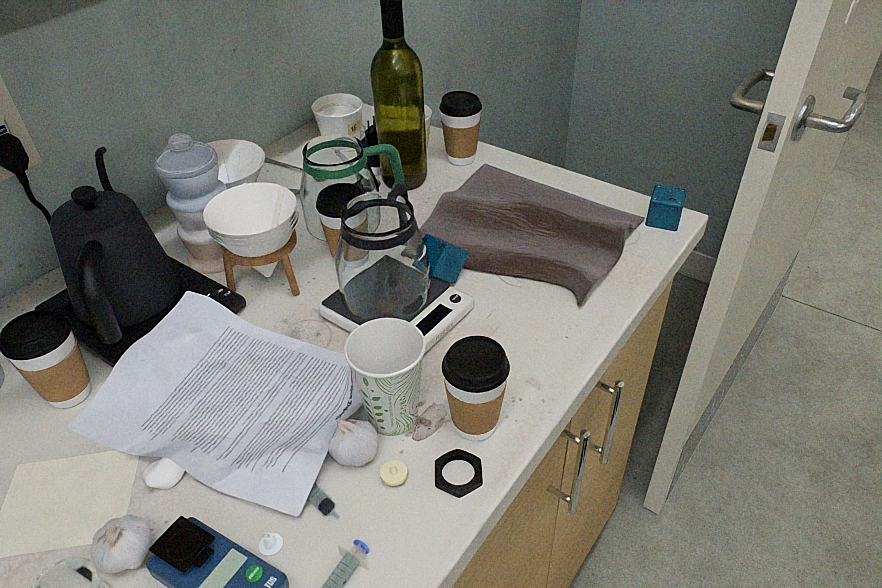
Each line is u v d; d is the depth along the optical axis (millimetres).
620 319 856
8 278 919
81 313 830
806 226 1865
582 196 1058
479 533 656
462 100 1075
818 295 2201
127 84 952
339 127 1146
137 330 832
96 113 932
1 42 809
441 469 692
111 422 756
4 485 703
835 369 1971
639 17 1914
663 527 1624
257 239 819
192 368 808
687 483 1709
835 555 1566
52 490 696
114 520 626
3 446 738
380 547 641
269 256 851
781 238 1466
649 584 1525
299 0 1143
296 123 1240
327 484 692
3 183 869
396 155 975
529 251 951
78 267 725
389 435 732
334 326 860
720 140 1974
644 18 1908
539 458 736
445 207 1021
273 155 1173
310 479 673
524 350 821
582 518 1252
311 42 1198
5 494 695
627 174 2216
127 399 774
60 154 913
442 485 678
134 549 614
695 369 1316
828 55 998
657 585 1523
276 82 1167
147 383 782
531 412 752
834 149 1643
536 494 897
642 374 1206
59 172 921
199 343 826
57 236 772
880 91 3209
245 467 701
